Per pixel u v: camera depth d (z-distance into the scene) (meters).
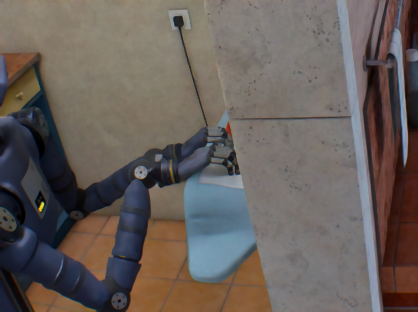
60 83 2.912
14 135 1.504
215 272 1.470
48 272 1.313
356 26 1.230
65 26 2.789
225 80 1.103
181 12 2.626
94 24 2.751
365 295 1.223
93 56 2.814
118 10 2.699
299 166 1.136
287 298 1.269
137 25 2.706
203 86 2.745
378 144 1.382
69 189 1.810
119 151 2.982
